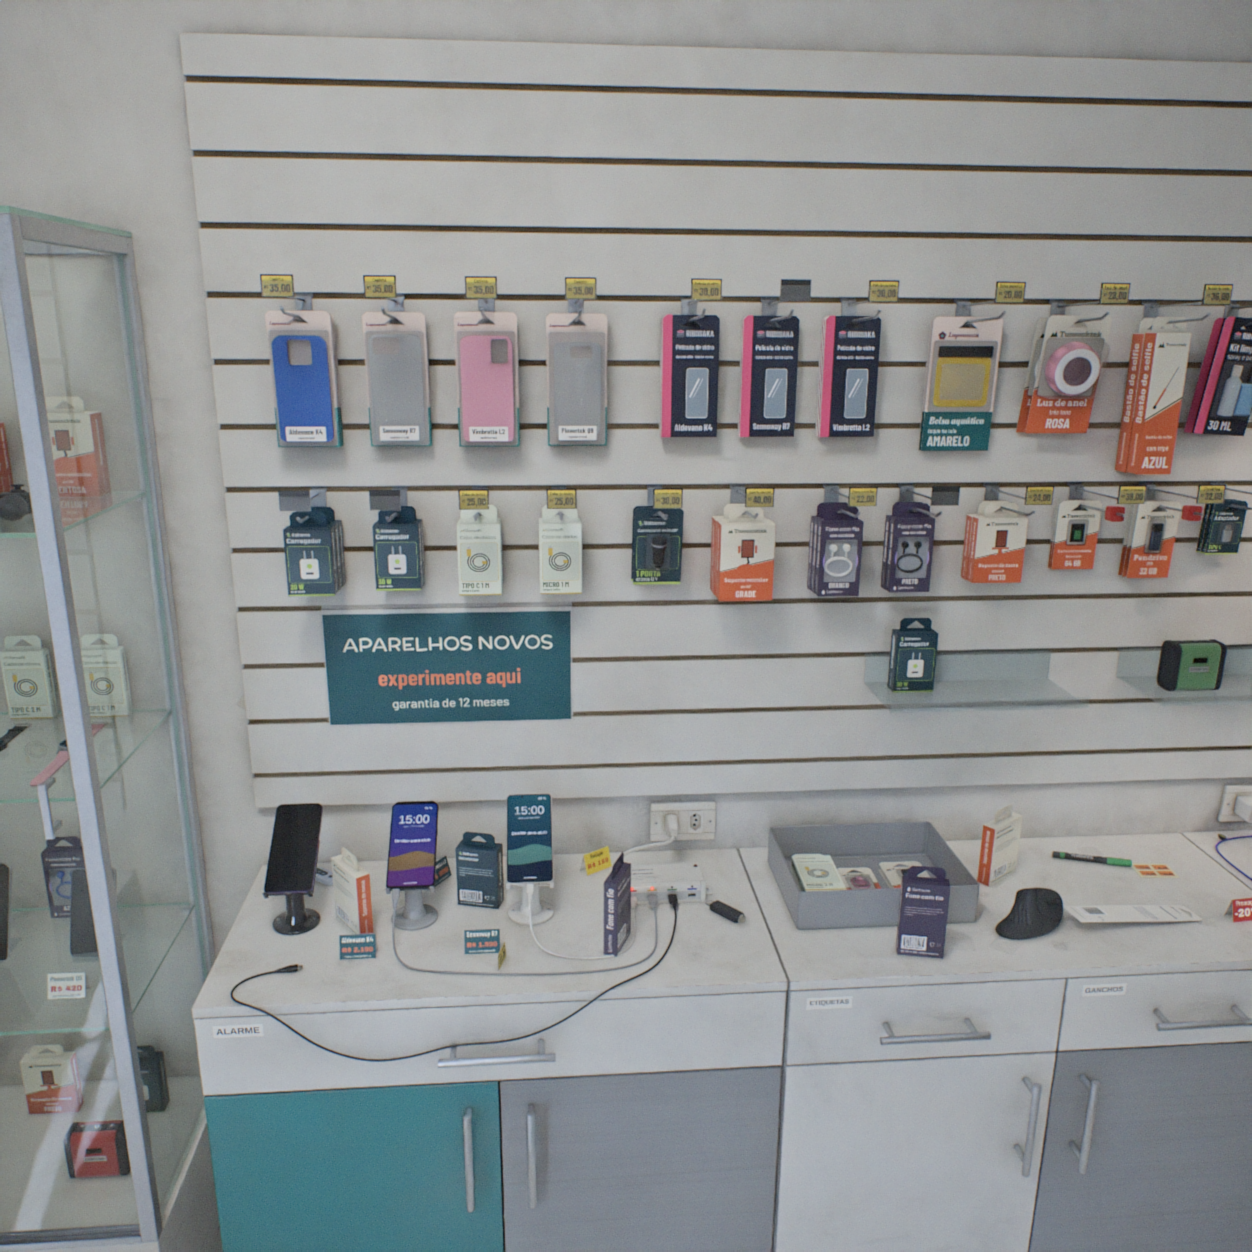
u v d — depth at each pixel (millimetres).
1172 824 2051
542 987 1565
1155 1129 1720
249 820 1888
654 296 1694
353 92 1565
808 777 1938
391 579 1697
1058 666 1918
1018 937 1687
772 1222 1706
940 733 1935
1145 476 1833
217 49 1535
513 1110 1605
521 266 1652
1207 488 1664
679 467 1760
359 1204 1629
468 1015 1553
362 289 1642
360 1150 1602
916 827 1937
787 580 1830
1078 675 1927
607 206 1638
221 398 1669
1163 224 1717
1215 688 1850
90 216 1597
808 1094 1643
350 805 1896
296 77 1553
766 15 1599
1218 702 1966
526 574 1788
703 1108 1633
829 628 1861
